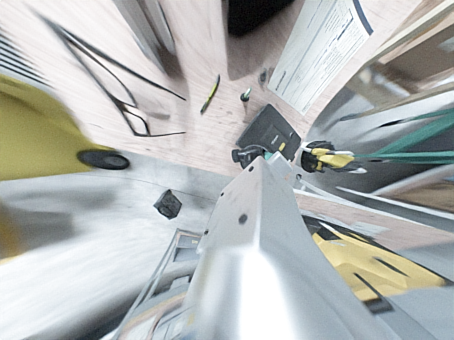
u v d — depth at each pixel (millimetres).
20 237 1232
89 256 1469
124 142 304
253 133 302
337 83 329
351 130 1269
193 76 262
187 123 311
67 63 254
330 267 51
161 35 218
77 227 1273
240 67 269
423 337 1604
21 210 1132
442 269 1615
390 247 762
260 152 147
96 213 1234
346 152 438
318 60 298
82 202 1160
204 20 243
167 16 238
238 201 72
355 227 677
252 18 239
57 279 1510
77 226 1268
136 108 262
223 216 75
